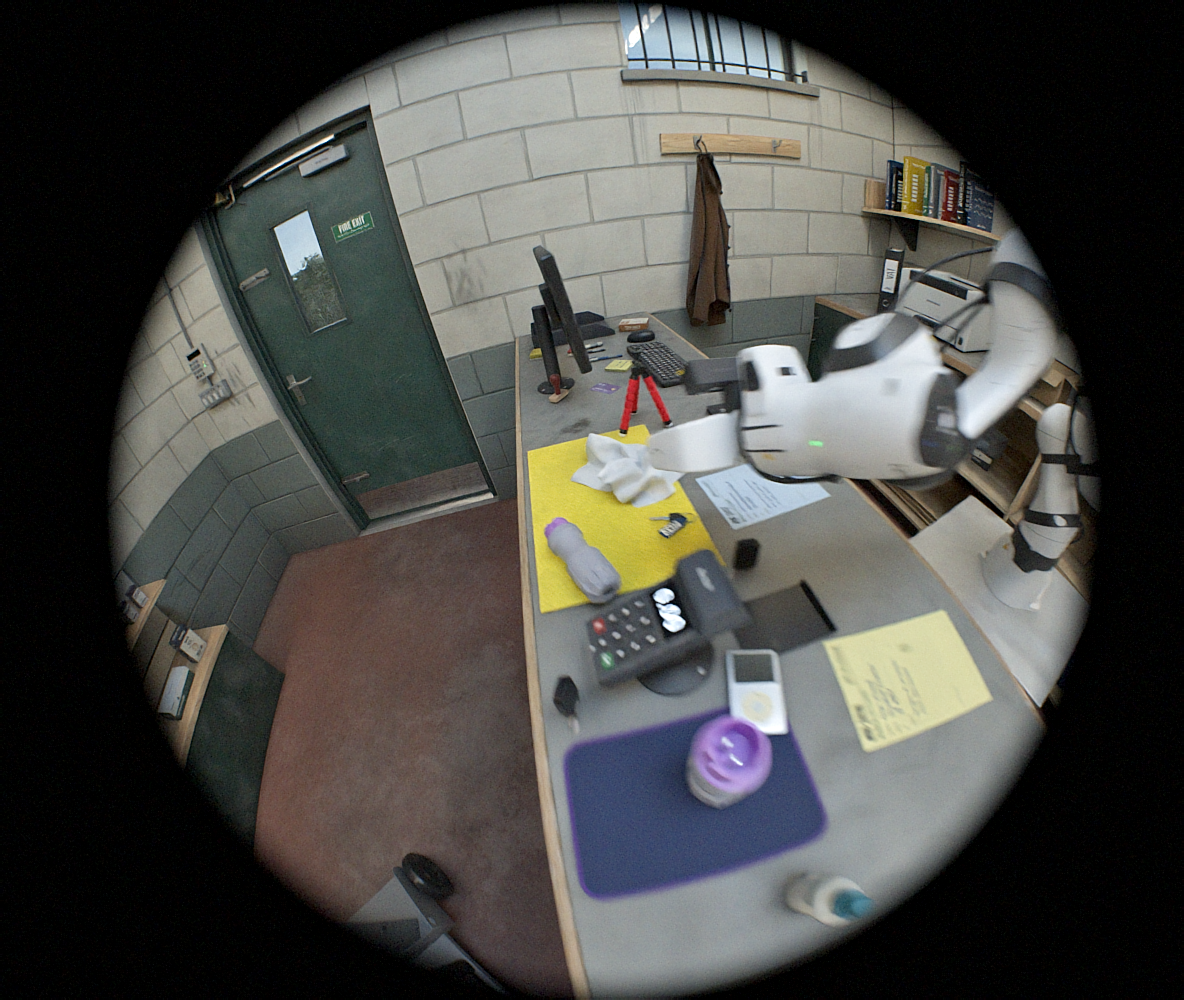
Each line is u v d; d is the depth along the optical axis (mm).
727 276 1496
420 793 1079
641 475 675
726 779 227
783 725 365
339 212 1201
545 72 959
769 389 320
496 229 1353
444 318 1542
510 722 1269
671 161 1278
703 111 1138
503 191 1258
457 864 894
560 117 1099
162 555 1136
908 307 1298
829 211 1477
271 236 1150
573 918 257
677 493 693
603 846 309
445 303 1501
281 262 1247
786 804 309
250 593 1713
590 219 1401
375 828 972
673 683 433
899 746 321
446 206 1245
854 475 271
